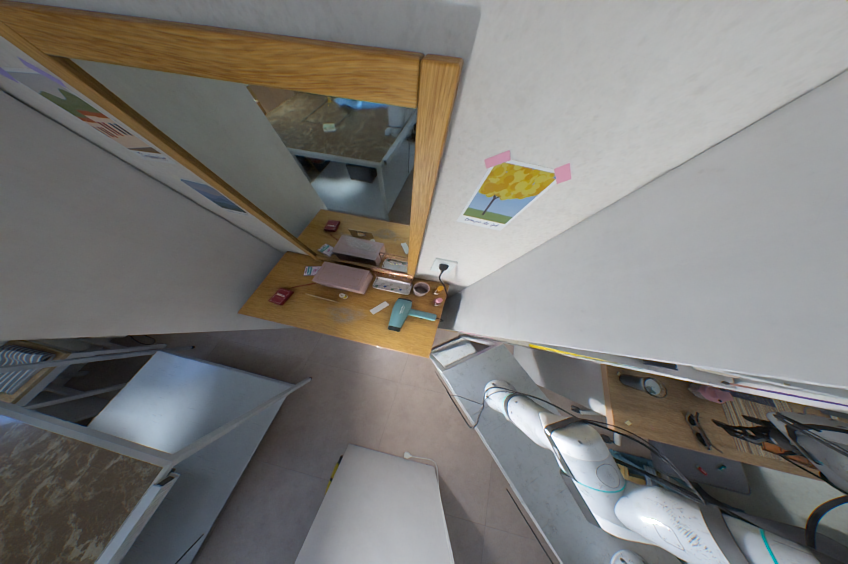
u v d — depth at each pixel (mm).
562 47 133
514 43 135
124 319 496
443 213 348
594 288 227
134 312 510
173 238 533
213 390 1091
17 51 223
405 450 1164
